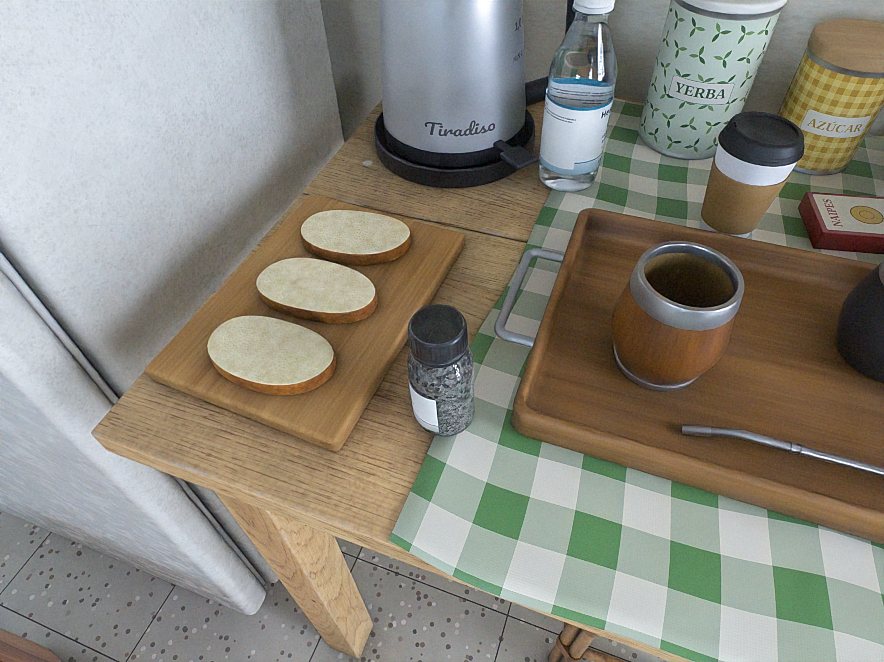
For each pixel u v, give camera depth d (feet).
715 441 1.306
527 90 2.023
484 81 1.782
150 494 2.114
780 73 2.192
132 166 1.676
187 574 2.880
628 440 1.219
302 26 2.275
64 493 2.441
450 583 3.522
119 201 1.663
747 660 1.034
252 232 2.301
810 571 1.133
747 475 1.162
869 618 1.075
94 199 1.584
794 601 1.097
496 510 1.227
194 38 1.775
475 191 1.978
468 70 1.745
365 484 1.277
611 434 1.229
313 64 2.411
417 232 1.760
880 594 1.103
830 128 1.864
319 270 1.590
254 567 3.199
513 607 3.425
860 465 1.219
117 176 1.636
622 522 1.205
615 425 1.337
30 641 3.189
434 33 1.676
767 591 1.110
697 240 1.674
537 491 1.253
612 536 1.186
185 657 3.286
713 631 1.066
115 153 1.611
